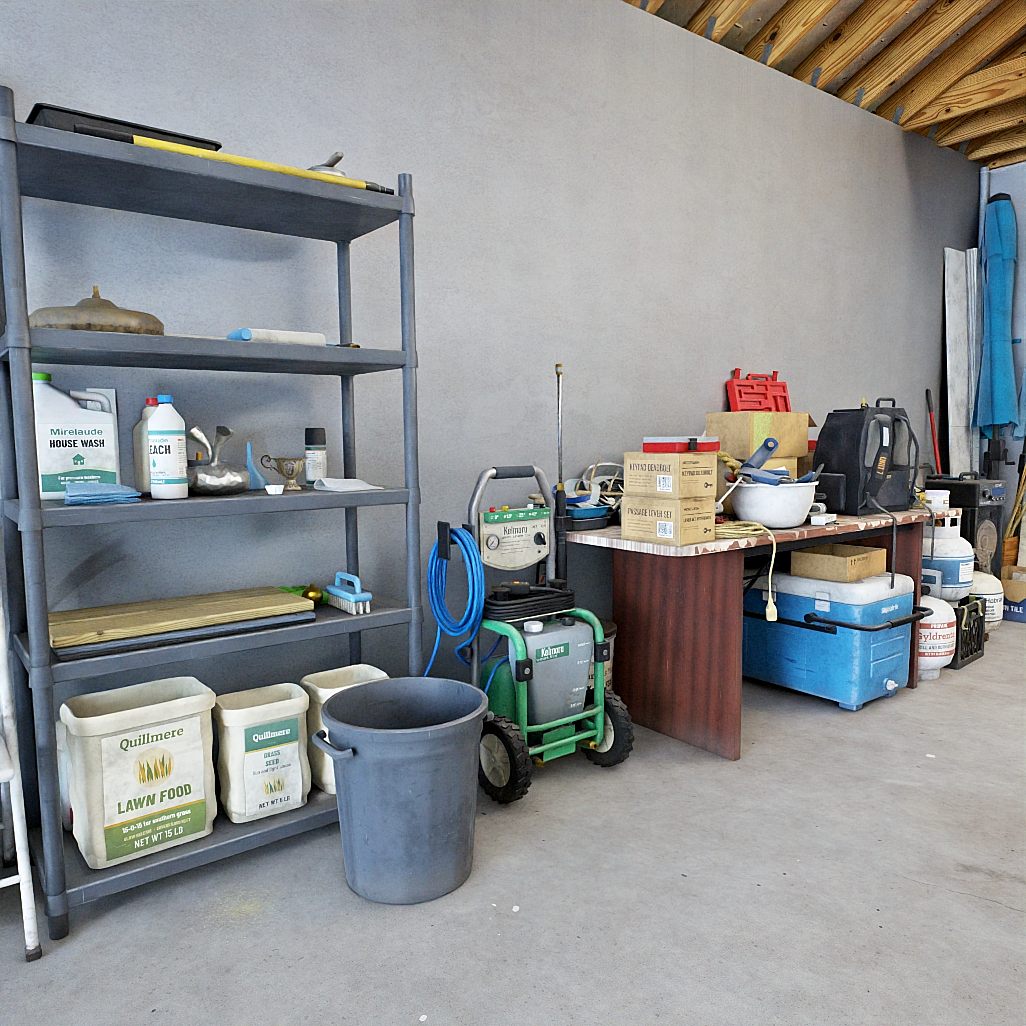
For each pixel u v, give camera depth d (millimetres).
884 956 1648
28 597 1657
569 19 3026
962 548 3675
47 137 1618
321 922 1782
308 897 1880
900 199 4563
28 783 2009
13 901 1875
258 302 2388
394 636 2749
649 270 3377
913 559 3319
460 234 2799
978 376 5043
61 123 1694
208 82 2260
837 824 2205
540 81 2964
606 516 2877
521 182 2943
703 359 3626
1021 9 3989
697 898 1860
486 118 2831
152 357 1864
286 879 1957
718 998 1531
